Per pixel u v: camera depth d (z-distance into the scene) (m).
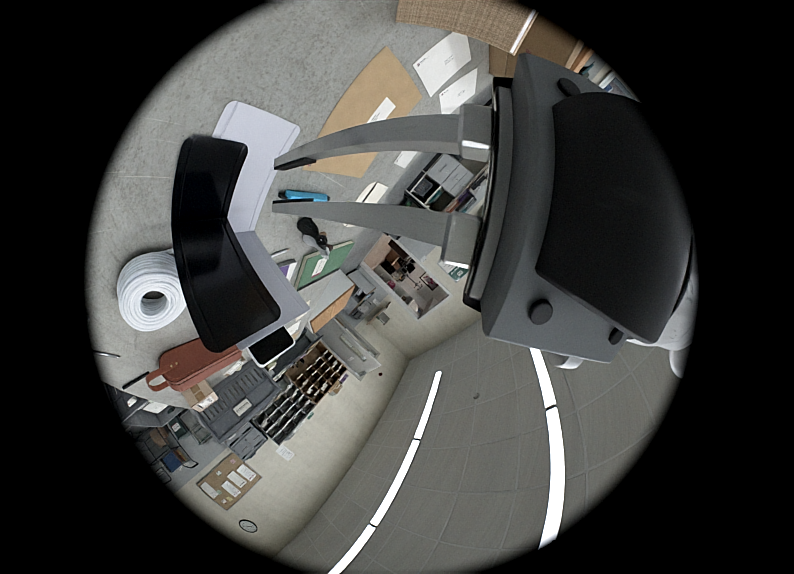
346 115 0.238
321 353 3.496
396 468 1.516
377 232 3.599
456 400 2.145
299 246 0.516
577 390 0.745
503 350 2.226
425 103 0.328
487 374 2.106
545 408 0.929
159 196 0.065
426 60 0.168
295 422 2.135
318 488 1.326
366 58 0.127
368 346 4.487
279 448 1.592
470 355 2.871
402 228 0.059
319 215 0.072
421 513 0.612
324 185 0.388
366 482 1.436
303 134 0.218
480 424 1.430
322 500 1.134
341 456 2.090
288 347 0.658
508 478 0.563
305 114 0.182
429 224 0.055
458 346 3.493
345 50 0.094
